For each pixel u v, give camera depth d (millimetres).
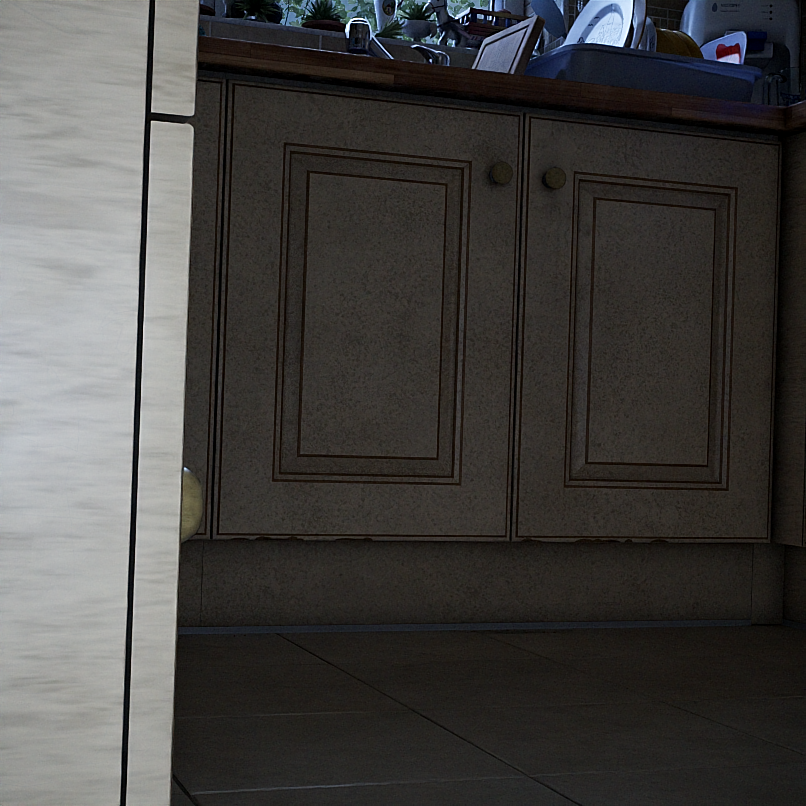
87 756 503
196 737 1545
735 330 2550
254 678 1913
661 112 2468
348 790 1342
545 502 2428
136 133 509
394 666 2046
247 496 2260
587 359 2459
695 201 2533
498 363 2400
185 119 523
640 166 2488
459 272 2384
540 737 1603
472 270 2385
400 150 2344
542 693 1874
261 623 2328
